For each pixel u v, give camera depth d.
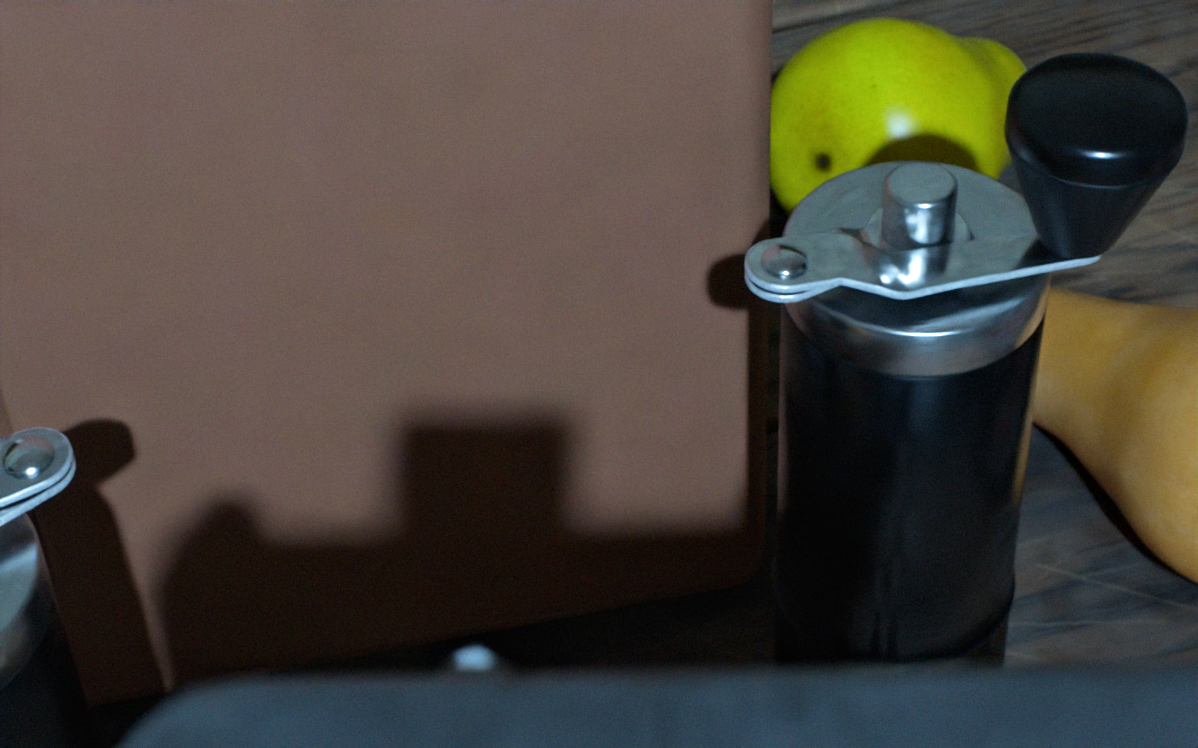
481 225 0.493
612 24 0.465
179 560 0.542
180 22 0.444
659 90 0.478
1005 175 0.700
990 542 0.475
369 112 0.467
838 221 0.451
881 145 0.630
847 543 0.472
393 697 0.057
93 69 0.448
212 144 0.465
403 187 0.482
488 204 0.489
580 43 0.466
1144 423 0.557
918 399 0.439
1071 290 0.663
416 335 0.510
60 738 0.412
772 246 0.432
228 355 0.503
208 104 0.458
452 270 0.500
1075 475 0.613
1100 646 0.572
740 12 0.470
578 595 0.579
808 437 0.461
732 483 0.563
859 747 0.054
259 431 0.520
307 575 0.554
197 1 0.442
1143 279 0.665
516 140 0.480
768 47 0.483
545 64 0.468
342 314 0.502
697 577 0.583
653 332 0.524
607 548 0.569
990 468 0.459
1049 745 0.054
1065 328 0.599
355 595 0.562
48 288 0.481
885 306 0.434
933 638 0.488
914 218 0.433
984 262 0.434
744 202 0.504
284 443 0.524
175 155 0.465
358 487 0.538
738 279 0.518
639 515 0.564
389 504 0.544
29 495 0.398
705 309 0.522
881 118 0.629
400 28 0.455
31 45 0.441
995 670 0.059
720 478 0.561
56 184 0.464
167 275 0.485
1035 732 0.055
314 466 0.530
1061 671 0.059
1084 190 0.411
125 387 0.503
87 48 0.444
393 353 0.512
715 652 0.575
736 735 0.054
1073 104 0.412
